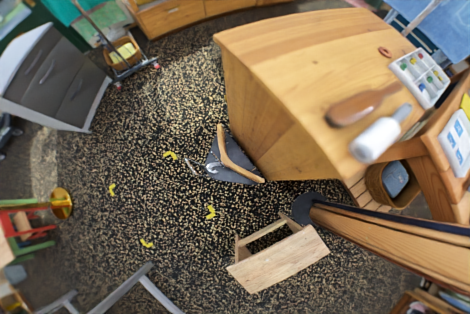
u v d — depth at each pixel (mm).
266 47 328
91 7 658
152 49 1382
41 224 1105
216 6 1246
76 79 910
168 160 1200
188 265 1075
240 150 1131
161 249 1095
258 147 779
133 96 1292
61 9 520
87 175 1185
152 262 1064
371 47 337
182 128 1237
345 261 1059
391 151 484
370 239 435
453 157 262
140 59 1233
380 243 387
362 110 261
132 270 1060
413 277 982
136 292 1023
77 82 930
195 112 1257
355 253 1068
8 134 1117
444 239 203
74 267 1043
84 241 1092
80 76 934
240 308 1006
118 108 1276
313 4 1530
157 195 1160
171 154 1205
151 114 1260
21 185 1169
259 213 1137
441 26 262
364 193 895
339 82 313
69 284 1003
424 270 213
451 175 276
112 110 1275
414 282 969
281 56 324
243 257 804
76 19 728
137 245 1097
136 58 1106
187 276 1059
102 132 1243
